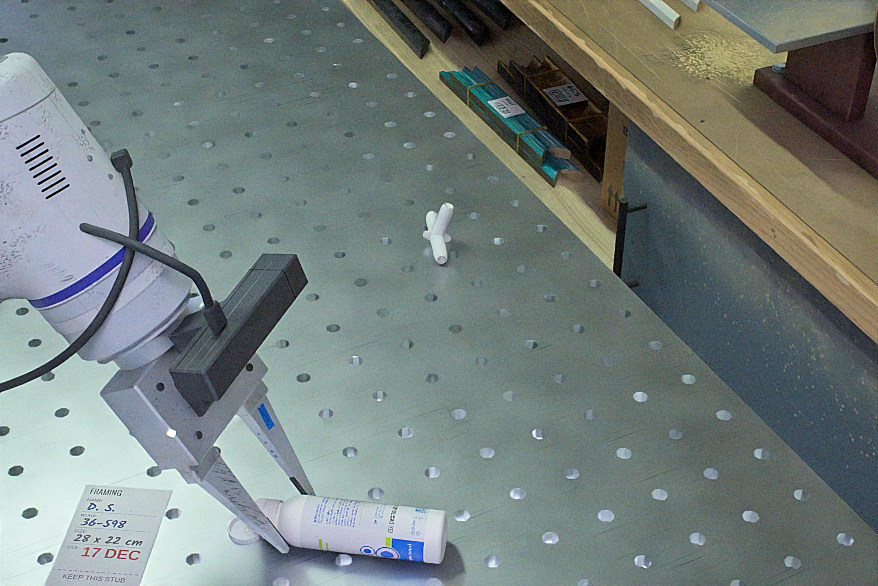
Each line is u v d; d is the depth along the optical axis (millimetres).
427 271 1267
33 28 1681
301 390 1131
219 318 839
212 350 825
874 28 1279
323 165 1421
